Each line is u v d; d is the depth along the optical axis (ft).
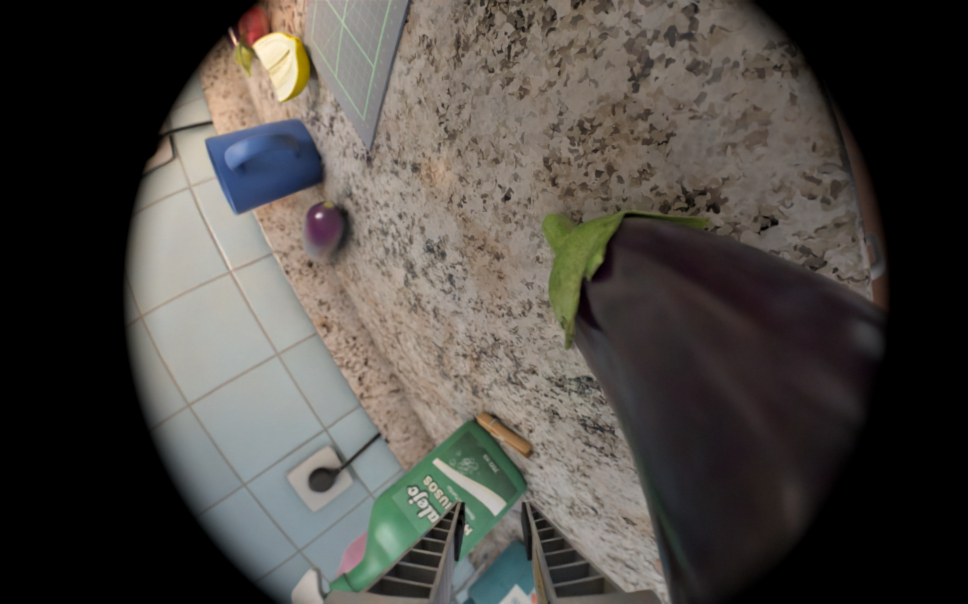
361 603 0.228
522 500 1.385
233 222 1.598
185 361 1.411
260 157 1.058
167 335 1.370
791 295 0.209
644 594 0.243
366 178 0.997
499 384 1.005
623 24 0.349
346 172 1.085
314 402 1.759
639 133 0.401
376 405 1.899
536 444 1.021
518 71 0.475
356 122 0.870
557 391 0.800
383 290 1.360
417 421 2.035
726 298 0.229
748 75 0.293
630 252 0.308
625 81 0.382
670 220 0.383
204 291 1.494
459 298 0.931
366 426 1.911
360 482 1.849
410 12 0.559
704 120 0.343
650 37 0.338
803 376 0.168
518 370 0.885
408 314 1.282
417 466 1.154
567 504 1.078
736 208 0.363
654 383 0.247
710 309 0.231
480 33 0.485
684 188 0.395
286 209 1.708
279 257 1.670
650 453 0.241
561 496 1.080
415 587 0.281
